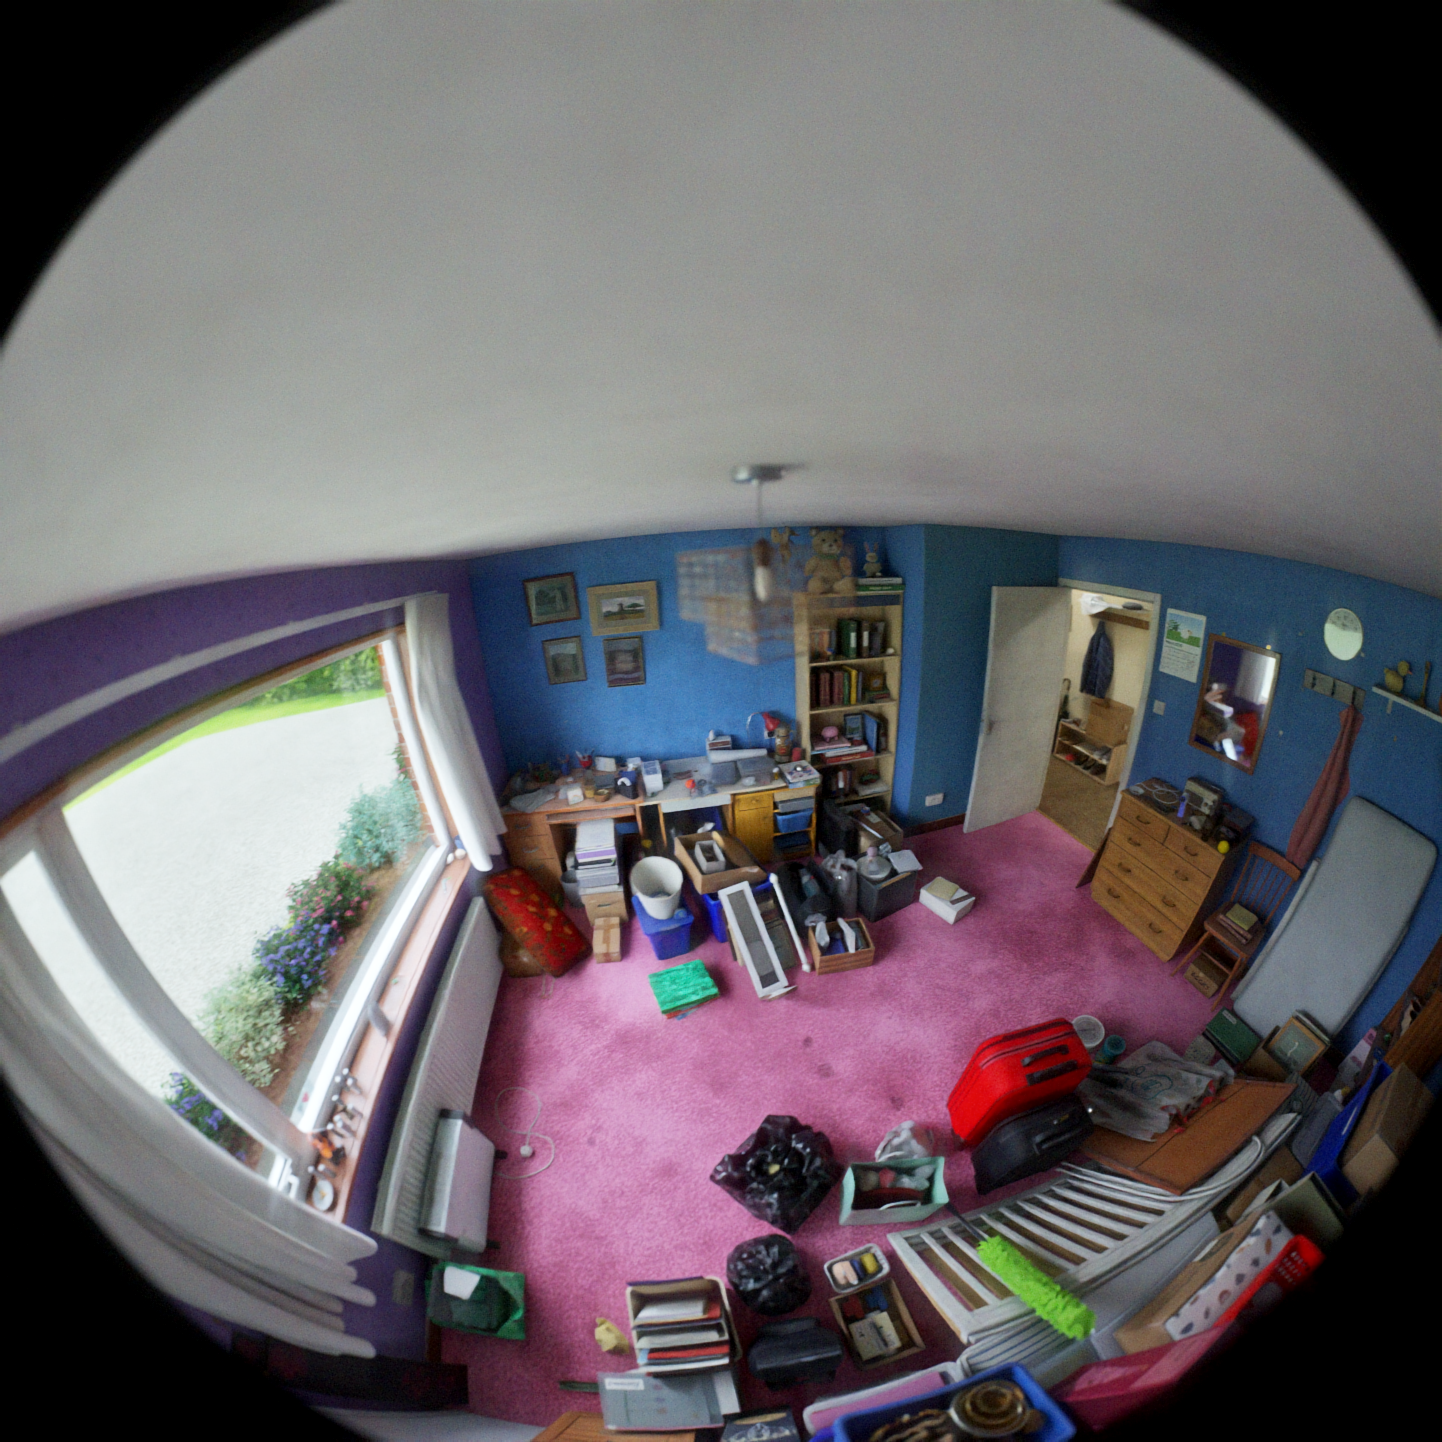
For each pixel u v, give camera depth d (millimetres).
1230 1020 1170
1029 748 3325
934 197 114
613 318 242
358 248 99
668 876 2684
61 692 268
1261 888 1355
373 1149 828
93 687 361
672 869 2649
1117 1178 700
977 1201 993
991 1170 972
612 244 158
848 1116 1520
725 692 3443
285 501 428
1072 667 4377
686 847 2858
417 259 126
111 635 410
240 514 391
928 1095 1542
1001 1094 1049
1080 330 201
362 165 53
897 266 180
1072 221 99
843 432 592
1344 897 763
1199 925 1699
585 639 3143
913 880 2713
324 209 65
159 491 200
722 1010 2171
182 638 647
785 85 59
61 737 265
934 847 3347
